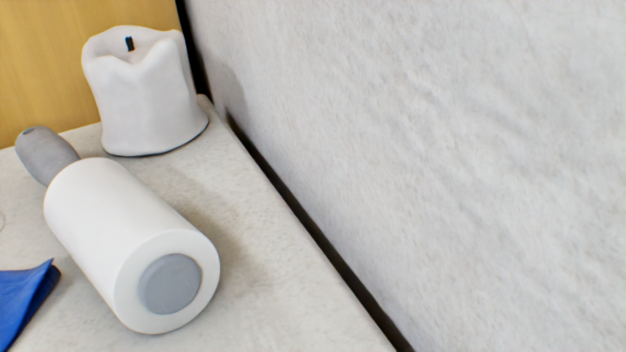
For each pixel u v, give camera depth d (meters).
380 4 0.244
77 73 0.586
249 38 0.439
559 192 0.178
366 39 0.265
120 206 0.330
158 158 0.484
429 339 0.300
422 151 0.249
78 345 0.329
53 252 0.402
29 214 0.444
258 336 0.315
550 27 0.162
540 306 0.205
